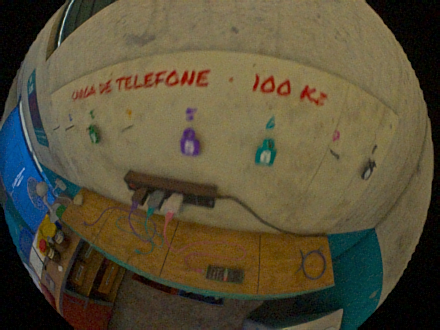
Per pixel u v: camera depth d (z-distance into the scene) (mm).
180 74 234
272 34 176
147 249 425
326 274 327
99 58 227
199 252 438
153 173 403
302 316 531
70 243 542
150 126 311
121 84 255
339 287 507
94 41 195
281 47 187
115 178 464
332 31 133
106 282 827
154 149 349
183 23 184
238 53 199
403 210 236
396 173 246
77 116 324
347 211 394
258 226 480
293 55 190
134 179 382
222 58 208
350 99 191
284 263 396
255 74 216
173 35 200
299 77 201
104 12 144
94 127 339
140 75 241
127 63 226
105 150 387
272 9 145
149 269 368
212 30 189
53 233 415
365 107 186
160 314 832
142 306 861
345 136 238
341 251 644
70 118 333
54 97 285
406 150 184
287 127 260
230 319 851
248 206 418
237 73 220
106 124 326
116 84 256
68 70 238
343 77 182
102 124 328
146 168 396
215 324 804
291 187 348
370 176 274
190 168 365
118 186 492
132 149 362
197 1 153
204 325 790
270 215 431
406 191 243
